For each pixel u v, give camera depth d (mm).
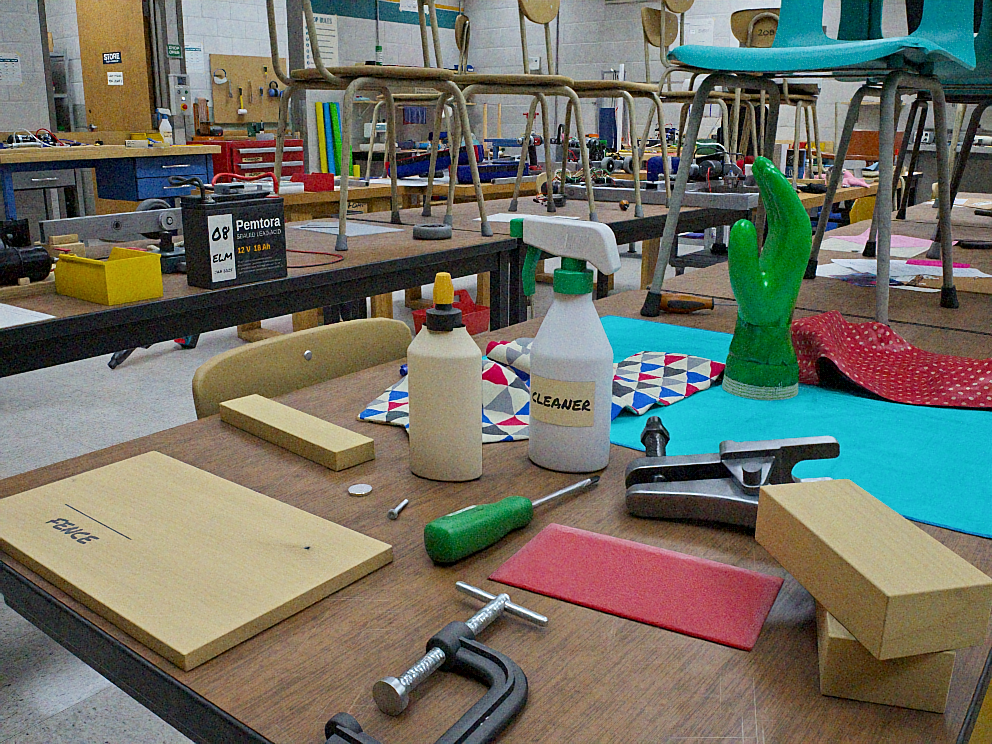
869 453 820
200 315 1626
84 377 3668
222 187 1638
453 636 496
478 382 739
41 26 6105
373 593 578
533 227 751
